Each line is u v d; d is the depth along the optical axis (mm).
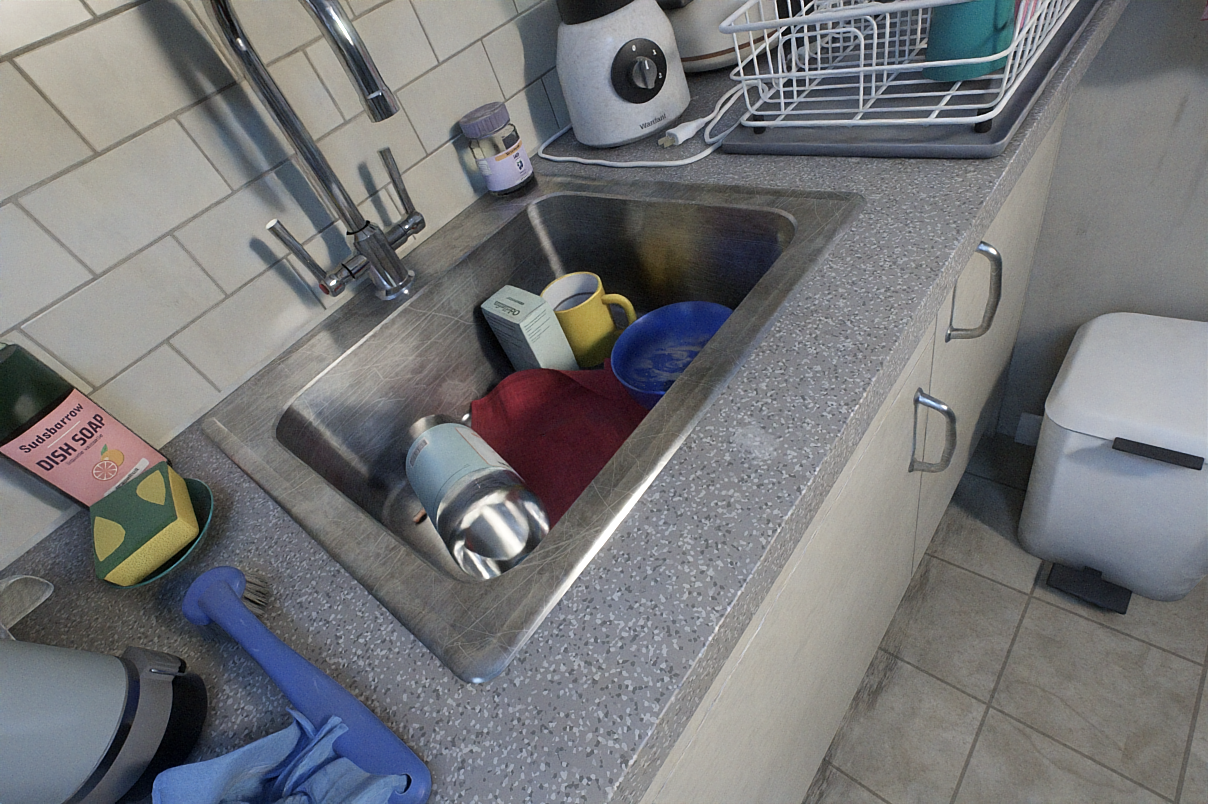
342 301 744
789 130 676
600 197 722
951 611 1120
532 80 857
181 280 616
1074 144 883
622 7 713
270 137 638
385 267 685
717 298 706
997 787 930
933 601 1142
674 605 334
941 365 723
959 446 1008
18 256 525
